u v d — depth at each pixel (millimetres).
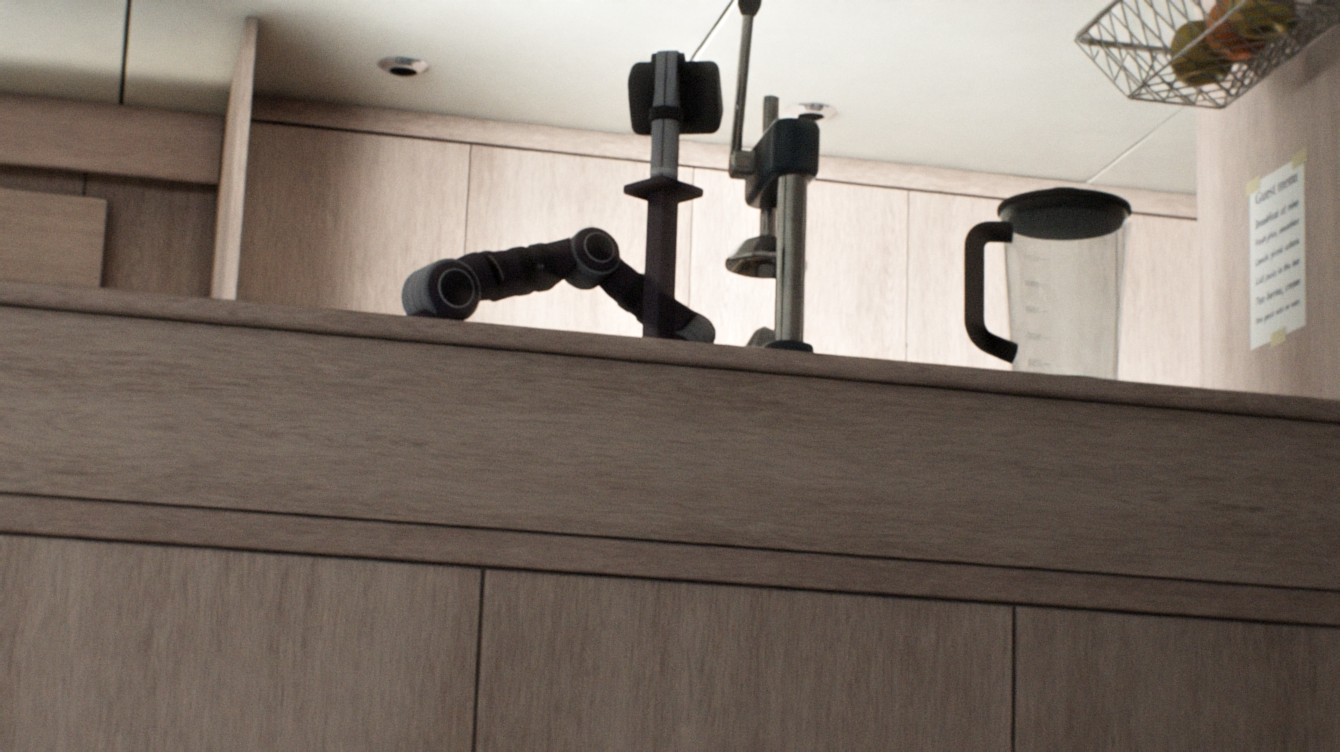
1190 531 2524
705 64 2632
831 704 2405
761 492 2435
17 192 4555
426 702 2321
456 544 2354
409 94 4481
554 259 2861
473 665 2338
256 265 4439
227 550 2317
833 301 4663
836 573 2429
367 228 4498
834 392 2473
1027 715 2445
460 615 2345
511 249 2849
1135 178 4792
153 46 4294
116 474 2303
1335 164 3029
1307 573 2542
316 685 2302
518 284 2832
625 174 4627
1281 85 3189
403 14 4113
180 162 4586
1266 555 2537
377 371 2377
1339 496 2569
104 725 2254
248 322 2351
